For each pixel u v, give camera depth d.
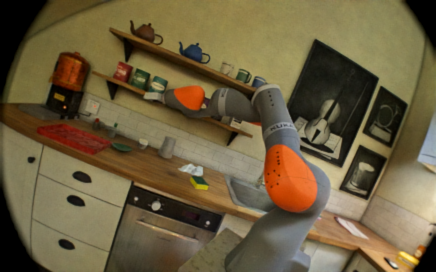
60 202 0.891
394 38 1.551
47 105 1.195
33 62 1.261
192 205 0.967
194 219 0.970
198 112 1.035
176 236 0.913
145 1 1.304
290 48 1.466
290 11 1.425
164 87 1.270
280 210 0.671
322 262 1.112
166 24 1.345
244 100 0.929
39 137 0.810
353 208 1.724
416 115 1.568
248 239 0.642
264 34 1.431
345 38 1.502
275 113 0.765
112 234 0.944
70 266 0.943
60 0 1.026
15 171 0.848
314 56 1.488
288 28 1.443
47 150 0.851
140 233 0.955
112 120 1.387
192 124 1.467
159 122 1.427
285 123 0.740
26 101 1.295
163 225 0.962
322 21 1.462
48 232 0.904
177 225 0.970
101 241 0.943
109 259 0.958
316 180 0.559
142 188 0.935
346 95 1.563
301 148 1.583
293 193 0.535
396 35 1.549
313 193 0.546
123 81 1.227
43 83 1.297
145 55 1.361
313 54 1.485
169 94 0.985
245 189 1.452
